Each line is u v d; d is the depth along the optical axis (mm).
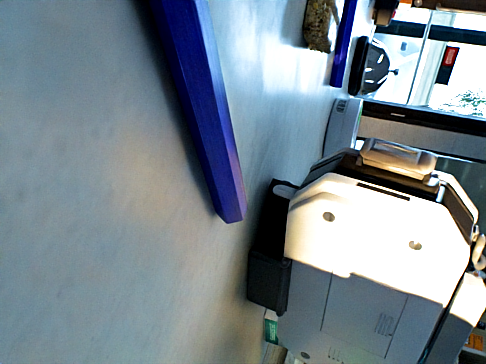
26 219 83
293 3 236
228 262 227
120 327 129
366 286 242
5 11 69
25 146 79
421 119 3409
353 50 598
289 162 329
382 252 224
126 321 132
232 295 251
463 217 225
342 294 255
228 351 273
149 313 146
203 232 180
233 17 159
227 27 156
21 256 84
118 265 120
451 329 233
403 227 210
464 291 216
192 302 186
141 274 134
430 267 215
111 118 102
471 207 234
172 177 140
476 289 212
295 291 273
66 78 85
